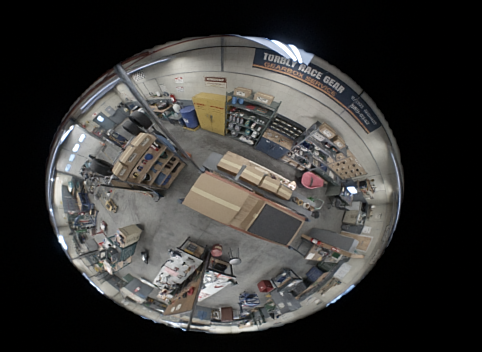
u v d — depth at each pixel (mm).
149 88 1721
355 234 1616
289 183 2084
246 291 2084
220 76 1156
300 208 1158
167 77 1231
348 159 1425
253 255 2528
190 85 1605
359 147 915
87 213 2393
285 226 847
